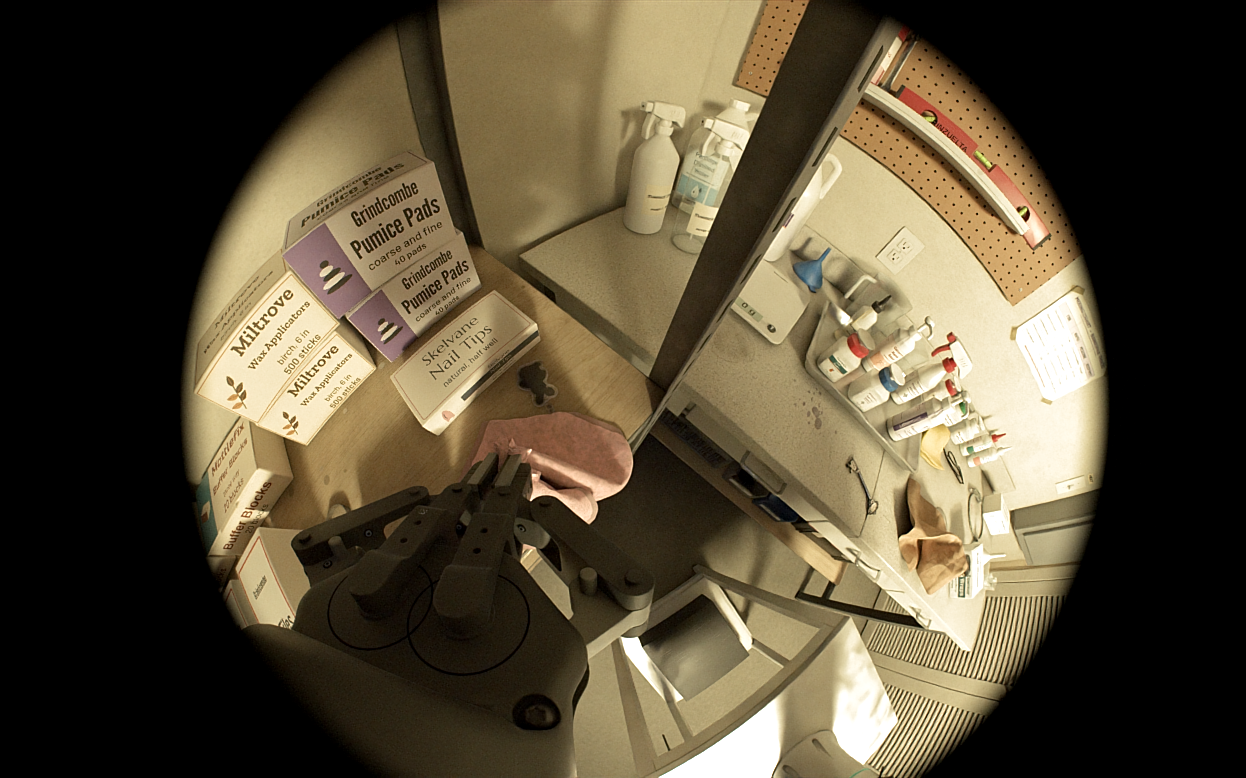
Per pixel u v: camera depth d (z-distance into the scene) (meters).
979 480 0.490
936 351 0.360
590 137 0.378
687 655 0.739
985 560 0.332
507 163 0.312
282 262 0.106
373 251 0.171
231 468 0.104
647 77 0.316
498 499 0.094
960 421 0.486
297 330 0.139
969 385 0.458
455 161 0.236
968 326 0.389
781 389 0.426
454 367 0.254
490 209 0.359
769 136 0.085
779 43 0.225
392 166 0.149
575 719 0.715
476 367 0.259
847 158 0.365
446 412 0.247
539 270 0.432
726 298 0.141
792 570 1.155
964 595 0.285
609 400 0.311
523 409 0.288
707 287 0.185
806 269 0.559
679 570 1.086
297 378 0.160
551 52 0.185
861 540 0.350
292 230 0.099
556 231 0.528
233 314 0.075
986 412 0.441
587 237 0.488
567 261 0.451
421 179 0.159
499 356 0.272
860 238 0.482
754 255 0.115
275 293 0.101
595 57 0.227
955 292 0.375
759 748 0.218
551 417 0.276
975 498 0.455
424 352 0.253
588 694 0.785
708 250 0.161
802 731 0.232
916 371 0.421
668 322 0.433
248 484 0.112
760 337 0.462
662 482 1.229
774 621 1.037
